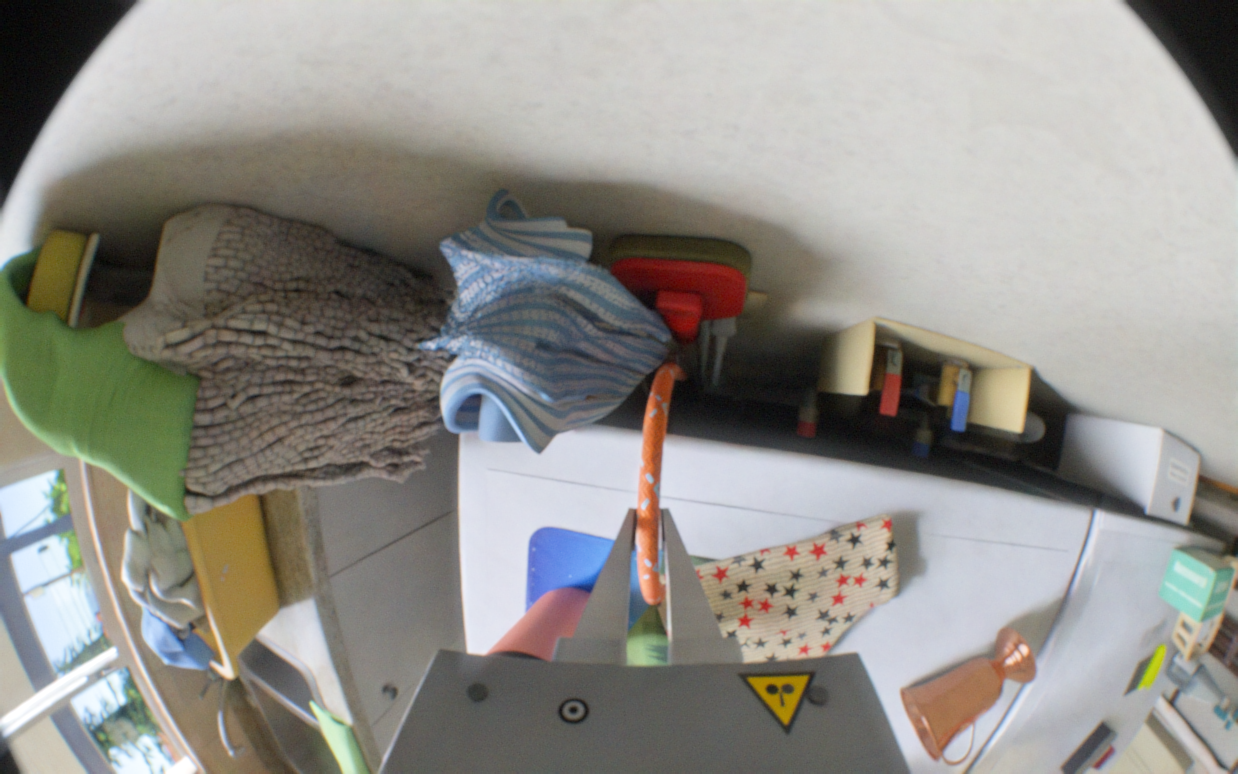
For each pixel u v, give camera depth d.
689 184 0.147
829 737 0.081
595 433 0.331
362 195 0.149
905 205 0.117
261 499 0.505
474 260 0.140
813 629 0.316
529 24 0.057
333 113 0.077
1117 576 0.251
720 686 0.100
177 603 0.326
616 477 0.334
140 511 0.274
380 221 0.190
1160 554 0.224
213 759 0.553
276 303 0.153
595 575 0.353
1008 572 0.283
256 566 0.482
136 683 0.421
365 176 0.130
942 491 0.286
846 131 0.086
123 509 0.417
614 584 0.157
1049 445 0.512
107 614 0.366
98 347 0.067
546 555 0.357
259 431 0.168
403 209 0.176
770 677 0.101
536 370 0.166
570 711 0.093
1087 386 0.250
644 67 0.075
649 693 0.099
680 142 0.114
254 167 0.091
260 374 0.162
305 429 0.203
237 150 0.073
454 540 1.014
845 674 0.098
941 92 0.052
